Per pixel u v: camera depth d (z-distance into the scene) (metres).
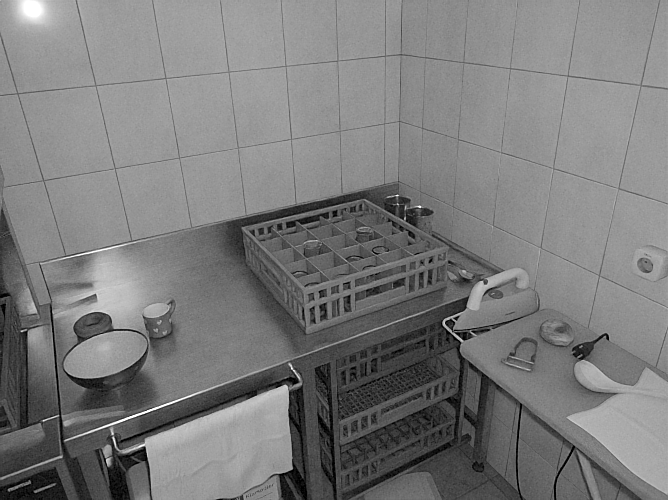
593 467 1.612
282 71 1.772
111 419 1.168
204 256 1.861
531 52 1.445
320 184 2.013
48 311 1.627
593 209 1.391
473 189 1.791
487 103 1.638
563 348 1.357
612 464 1.028
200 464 1.231
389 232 1.846
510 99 1.552
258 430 1.289
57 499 1.135
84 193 1.615
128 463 1.970
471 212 1.829
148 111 1.614
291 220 1.855
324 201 2.017
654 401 1.174
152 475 1.176
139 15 1.505
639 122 1.225
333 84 1.880
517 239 1.664
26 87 1.439
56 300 1.669
